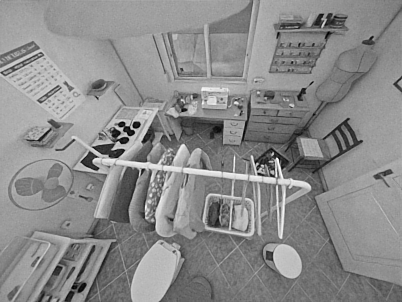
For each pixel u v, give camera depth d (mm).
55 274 1341
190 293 1294
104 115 1947
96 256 1632
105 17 157
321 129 2294
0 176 1099
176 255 1338
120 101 2200
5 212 1142
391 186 1117
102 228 1945
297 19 1349
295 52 1718
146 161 817
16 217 1206
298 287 1513
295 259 1317
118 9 155
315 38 1580
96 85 1660
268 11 1456
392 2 1287
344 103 1872
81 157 1694
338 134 1925
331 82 1671
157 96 2612
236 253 1709
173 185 779
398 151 1227
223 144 2629
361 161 1557
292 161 2384
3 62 1061
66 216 1592
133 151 894
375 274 1246
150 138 2368
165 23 160
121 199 722
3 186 1119
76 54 1538
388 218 1146
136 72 2264
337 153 1910
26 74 1184
